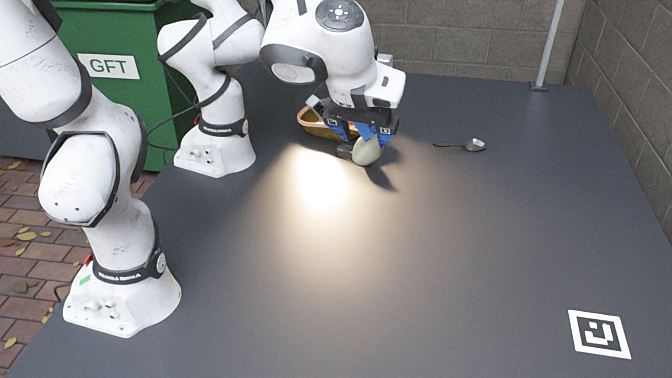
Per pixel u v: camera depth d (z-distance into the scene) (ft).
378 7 8.875
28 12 2.164
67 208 2.320
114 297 3.004
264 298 3.352
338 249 3.728
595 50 7.820
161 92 7.483
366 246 3.756
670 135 5.448
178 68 3.947
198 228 3.901
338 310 3.277
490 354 3.017
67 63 2.327
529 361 2.979
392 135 3.198
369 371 2.923
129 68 7.242
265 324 3.184
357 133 4.790
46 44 2.226
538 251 3.723
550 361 2.979
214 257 3.652
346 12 2.391
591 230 3.912
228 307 3.289
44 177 2.341
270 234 3.853
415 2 8.741
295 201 4.175
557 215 4.055
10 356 5.973
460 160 4.676
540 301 3.345
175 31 3.800
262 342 3.076
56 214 2.351
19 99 2.245
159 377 2.878
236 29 3.850
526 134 5.060
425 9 8.790
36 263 7.225
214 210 4.075
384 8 8.872
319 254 3.685
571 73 8.855
